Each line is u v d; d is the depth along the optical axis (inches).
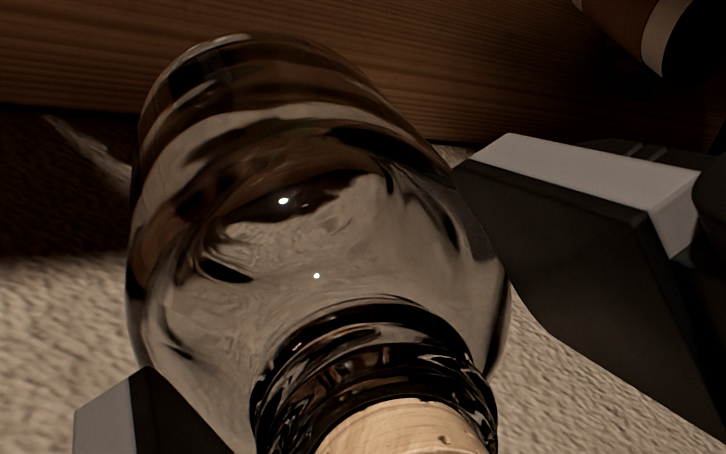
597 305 2.90
